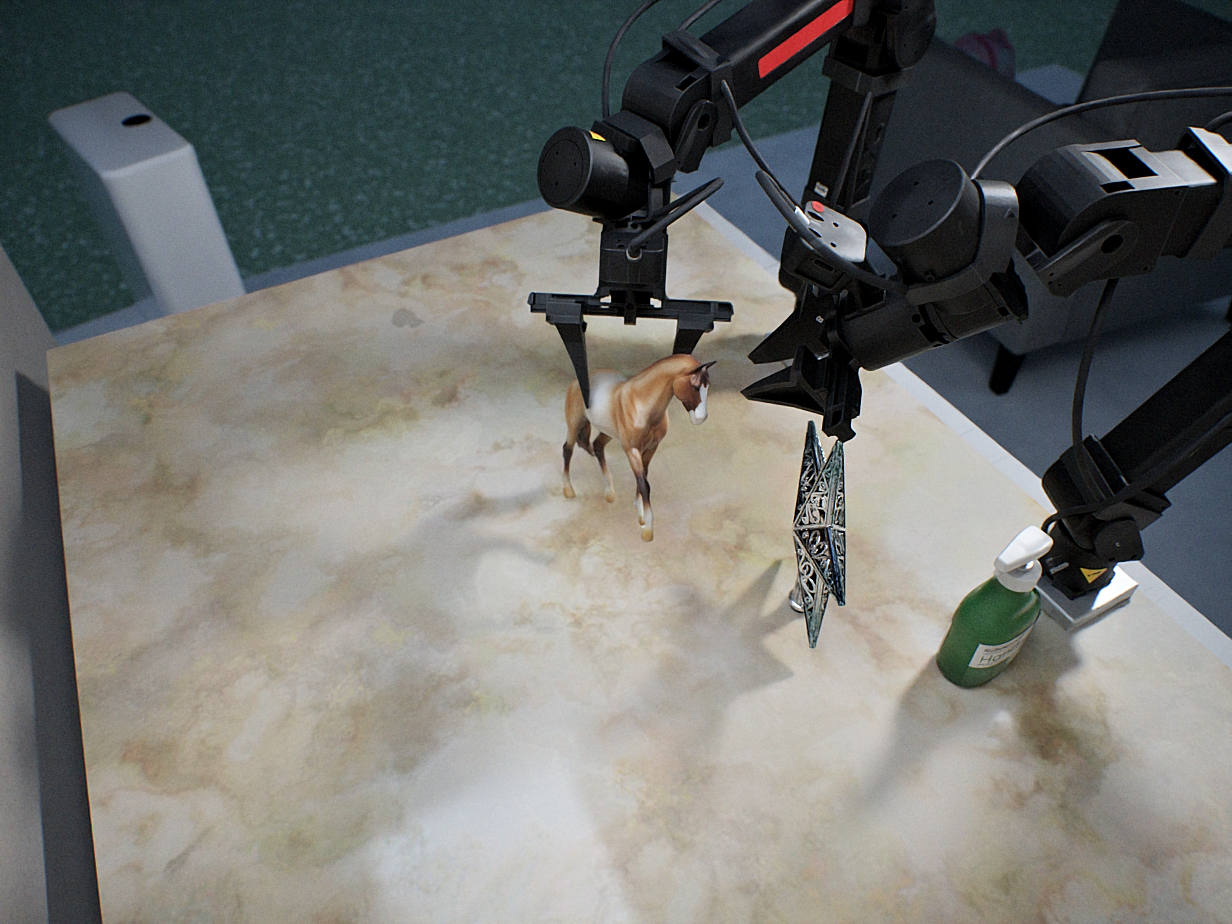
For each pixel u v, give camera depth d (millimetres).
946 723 717
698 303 733
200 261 1649
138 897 627
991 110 2019
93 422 995
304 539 867
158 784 688
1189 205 499
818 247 495
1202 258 526
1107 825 655
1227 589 1848
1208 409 638
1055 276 512
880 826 658
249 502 903
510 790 683
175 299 1656
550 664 763
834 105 840
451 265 1215
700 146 690
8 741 694
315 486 918
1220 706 723
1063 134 1849
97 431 984
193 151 1542
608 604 807
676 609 802
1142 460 673
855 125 796
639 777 689
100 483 926
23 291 1311
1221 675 744
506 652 772
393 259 1229
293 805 676
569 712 730
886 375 1034
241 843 655
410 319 1127
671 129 669
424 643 780
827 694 738
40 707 785
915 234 494
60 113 1644
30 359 1207
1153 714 719
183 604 813
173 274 1627
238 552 856
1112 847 643
